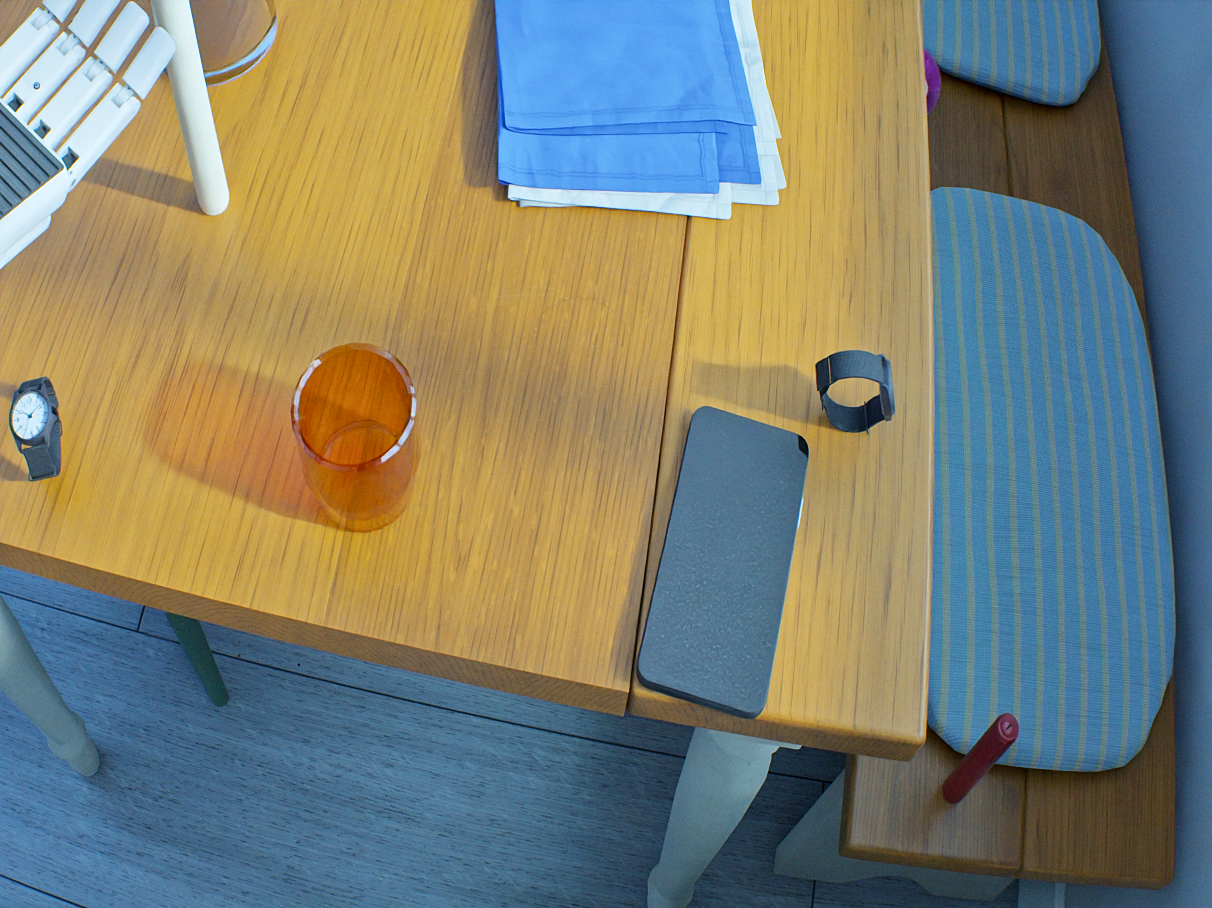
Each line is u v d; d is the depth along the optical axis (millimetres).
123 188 795
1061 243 1147
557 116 808
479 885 1339
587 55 834
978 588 979
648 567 683
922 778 946
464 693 1439
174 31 661
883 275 774
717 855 1358
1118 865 908
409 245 775
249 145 812
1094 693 940
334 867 1343
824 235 787
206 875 1332
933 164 1231
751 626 658
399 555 682
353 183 797
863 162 816
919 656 660
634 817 1377
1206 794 925
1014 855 916
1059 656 953
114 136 563
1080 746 927
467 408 724
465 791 1387
